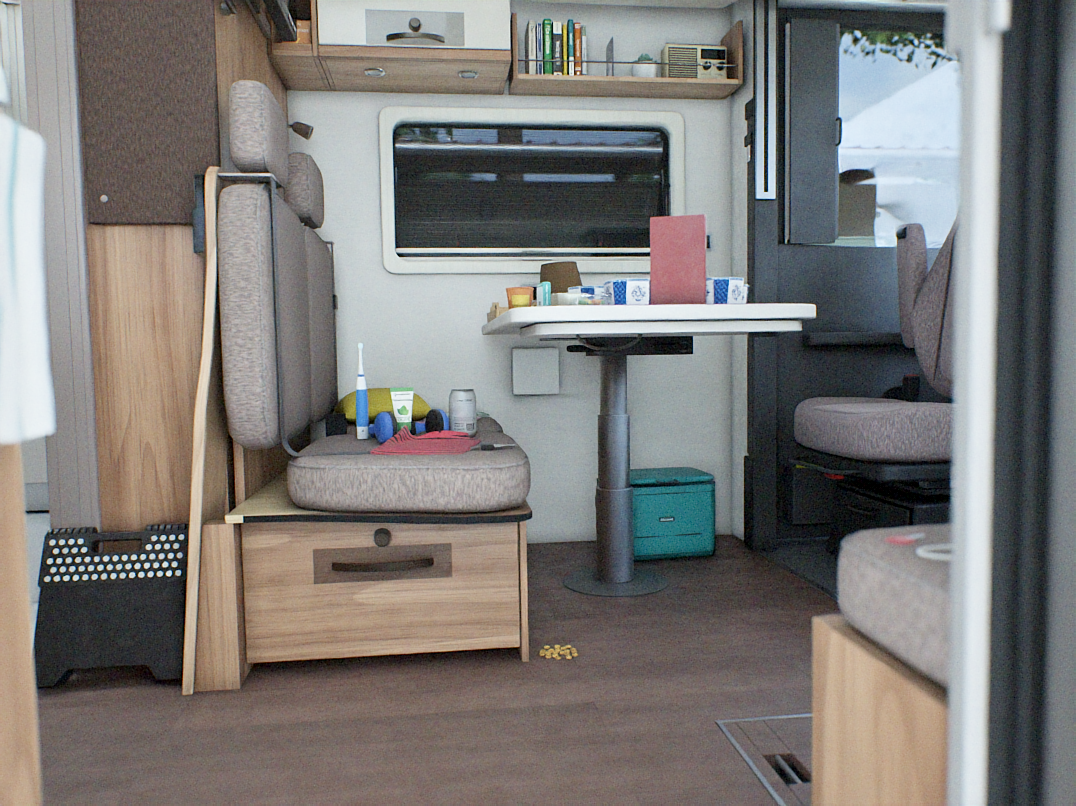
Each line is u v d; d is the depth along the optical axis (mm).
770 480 2643
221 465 1713
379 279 2693
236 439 1609
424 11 2348
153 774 1289
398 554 1687
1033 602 542
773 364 2620
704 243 1658
